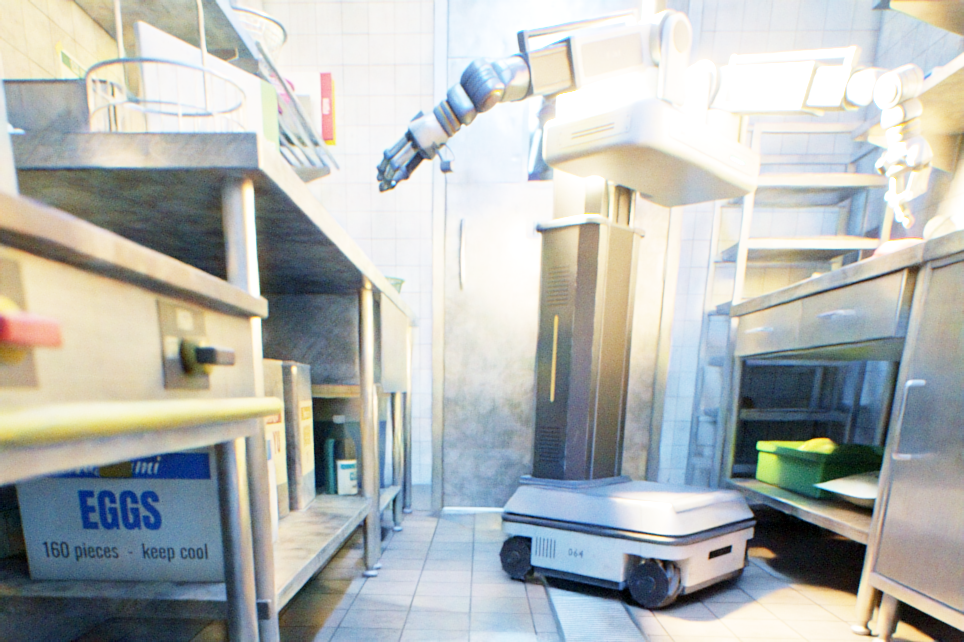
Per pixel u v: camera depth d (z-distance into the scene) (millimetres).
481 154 3005
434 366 3251
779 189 2644
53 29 1504
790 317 2107
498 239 3096
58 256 501
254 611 1003
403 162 1474
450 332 3214
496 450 3355
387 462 3393
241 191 929
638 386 3247
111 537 1159
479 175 3028
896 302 1569
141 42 1063
